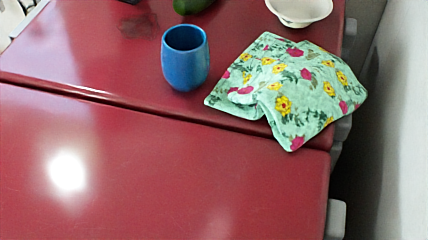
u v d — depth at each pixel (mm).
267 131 657
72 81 725
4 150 626
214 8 871
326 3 805
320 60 734
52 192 578
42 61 761
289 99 623
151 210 560
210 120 673
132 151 625
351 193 928
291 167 607
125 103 699
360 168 890
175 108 685
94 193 577
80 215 555
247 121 665
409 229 525
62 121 664
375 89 906
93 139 640
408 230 527
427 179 501
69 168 605
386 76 828
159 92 708
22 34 814
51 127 656
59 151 625
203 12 861
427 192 492
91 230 541
